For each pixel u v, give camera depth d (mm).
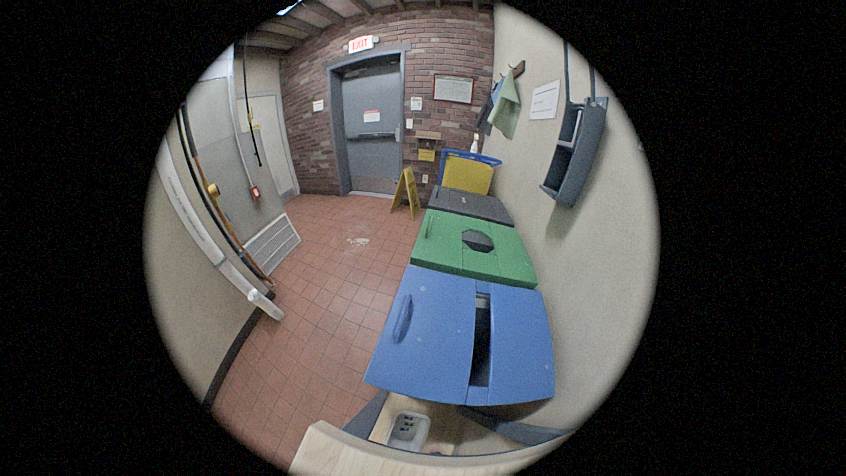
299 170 2311
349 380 630
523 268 380
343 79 1297
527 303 291
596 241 158
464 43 599
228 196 681
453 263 402
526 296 306
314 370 638
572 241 240
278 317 832
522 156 540
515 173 626
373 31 634
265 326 779
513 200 644
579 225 217
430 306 308
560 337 193
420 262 422
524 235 508
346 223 1824
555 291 271
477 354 511
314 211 2072
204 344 286
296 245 1497
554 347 196
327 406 475
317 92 1296
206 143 345
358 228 1747
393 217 1935
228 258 573
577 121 134
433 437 287
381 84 1310
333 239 1590
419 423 348
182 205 207
